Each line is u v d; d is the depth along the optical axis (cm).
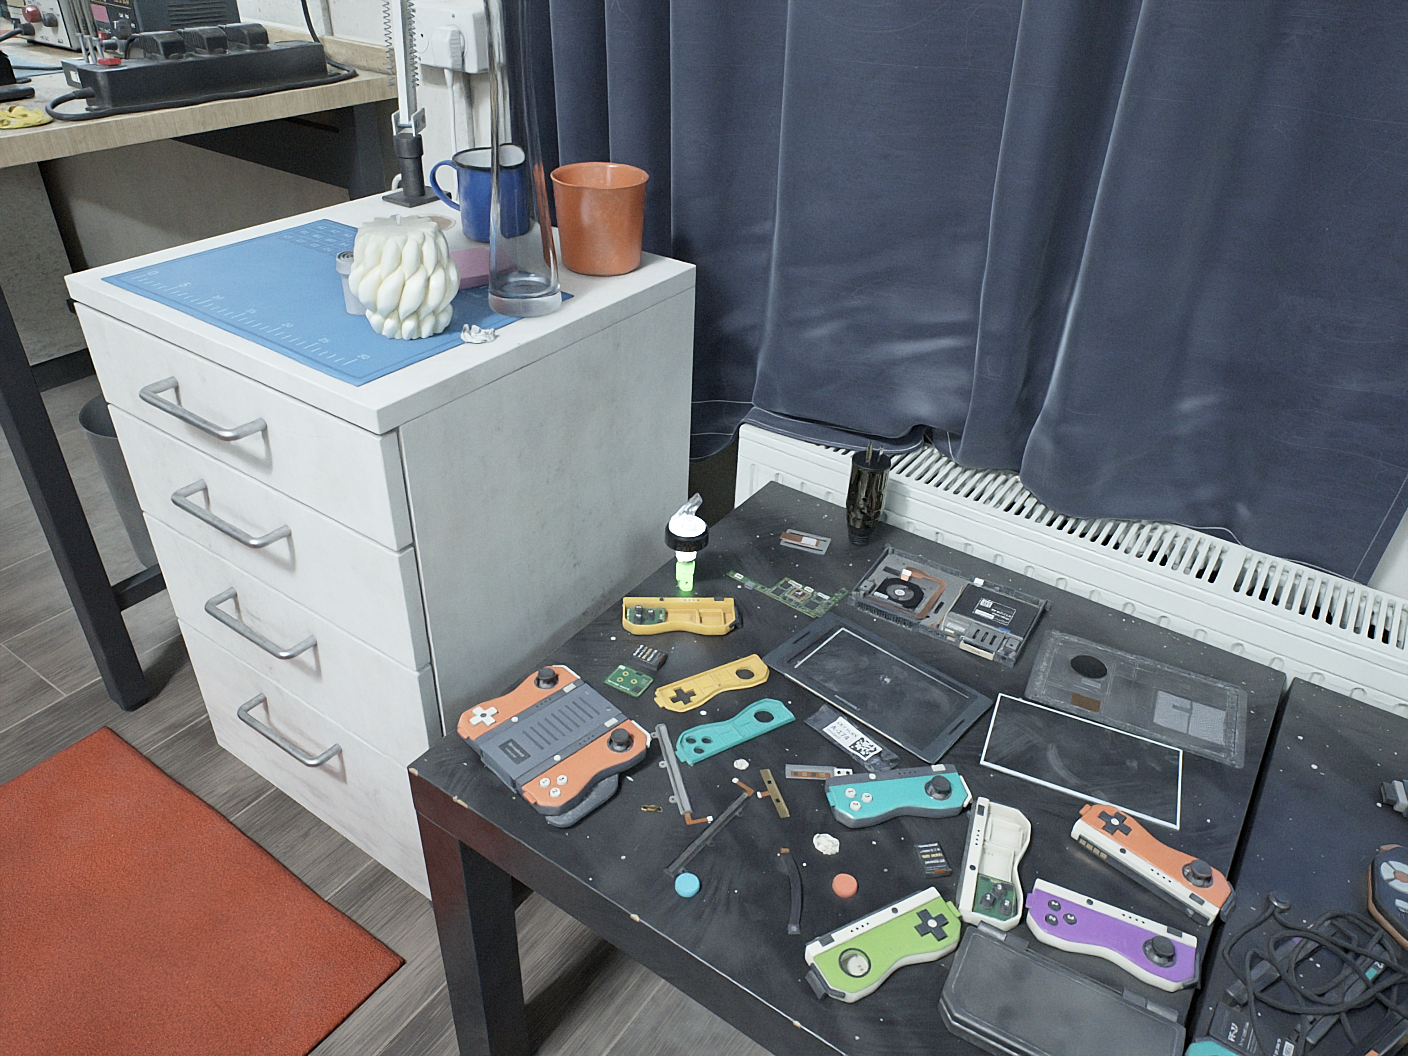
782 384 112.5
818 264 104.0
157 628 157.9
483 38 127.3
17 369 113.9
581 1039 105.5
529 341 84.7
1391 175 76.6
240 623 97.7
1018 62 85.2
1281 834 74.9
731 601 93.8
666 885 69.2
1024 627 92.8
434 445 79.5
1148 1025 59.9
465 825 75.9
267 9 152.3
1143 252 85.1
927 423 106.6
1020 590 99.3
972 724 83.4
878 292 103.5
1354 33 75.6
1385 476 88.1
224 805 129.4
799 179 101.4
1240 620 91.3
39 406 117.3
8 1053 101.5
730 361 119.1
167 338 86.7
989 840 72.5
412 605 84.2
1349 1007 61.2
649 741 77.6
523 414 87.3
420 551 82.4
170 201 192.3
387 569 82.5
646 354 100.0
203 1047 102.7
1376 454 87.7
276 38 149.2
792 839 72.9
